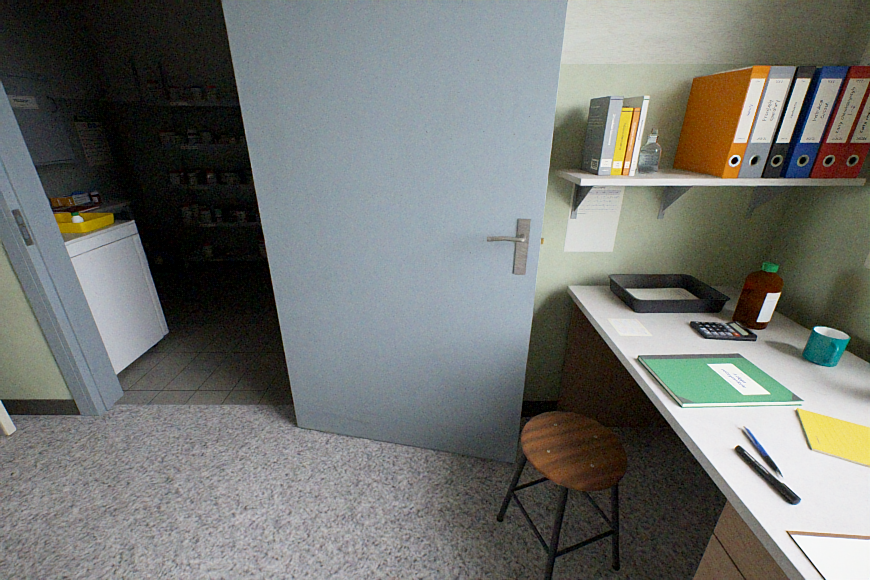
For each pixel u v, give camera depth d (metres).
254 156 1.421
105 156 3.705
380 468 1.713
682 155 1.451
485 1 1.091
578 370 1.811
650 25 1.340
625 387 1.848
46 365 1.908
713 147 1.289
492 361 1.545
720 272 1.699
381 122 1.279
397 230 1.414
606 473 1.124
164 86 3.666
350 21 1.183
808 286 1.489
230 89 3.700
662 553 1.375
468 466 1.723
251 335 2.783
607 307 1.473
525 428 1.293
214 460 1.754
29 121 2.744
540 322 1.801
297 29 1.223
